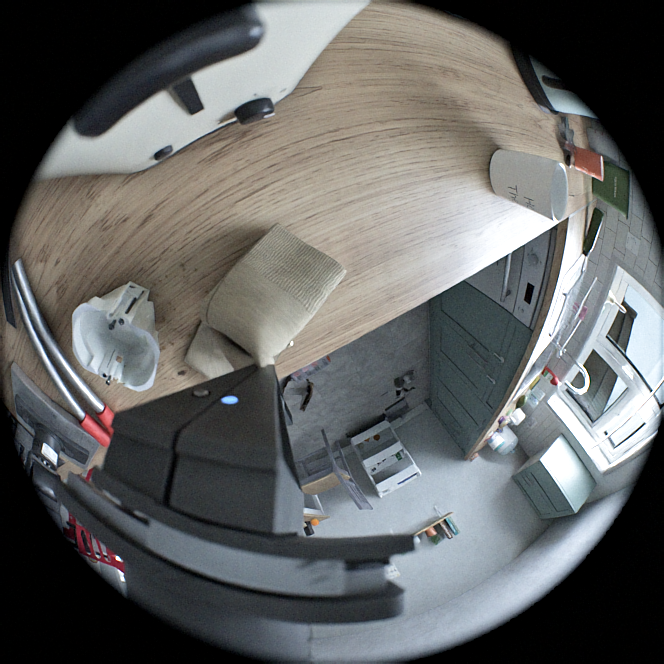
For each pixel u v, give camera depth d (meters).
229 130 0.116
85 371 0.158
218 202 0.148
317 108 0.126
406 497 1.936
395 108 0.139
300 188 0.165
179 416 0.053
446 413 2.085
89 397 0.158
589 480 0.675
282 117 0.123
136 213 0.120
